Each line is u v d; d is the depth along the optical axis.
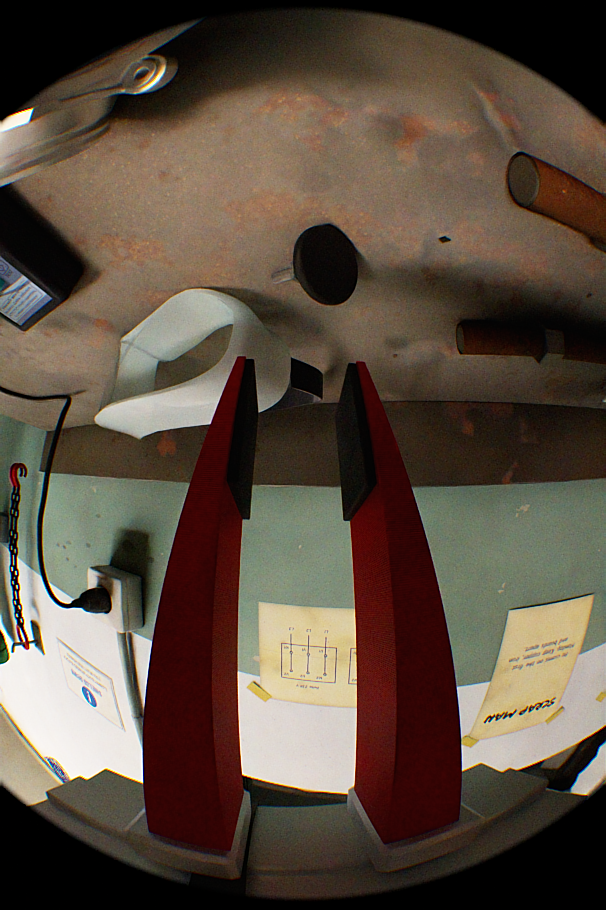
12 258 0.056
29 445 0.514
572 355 0.119
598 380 0.164
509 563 0.241
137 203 0.075
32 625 0.383
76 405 0.309
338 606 0.276
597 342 0.106
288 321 0.171
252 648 0.284
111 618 0.286
